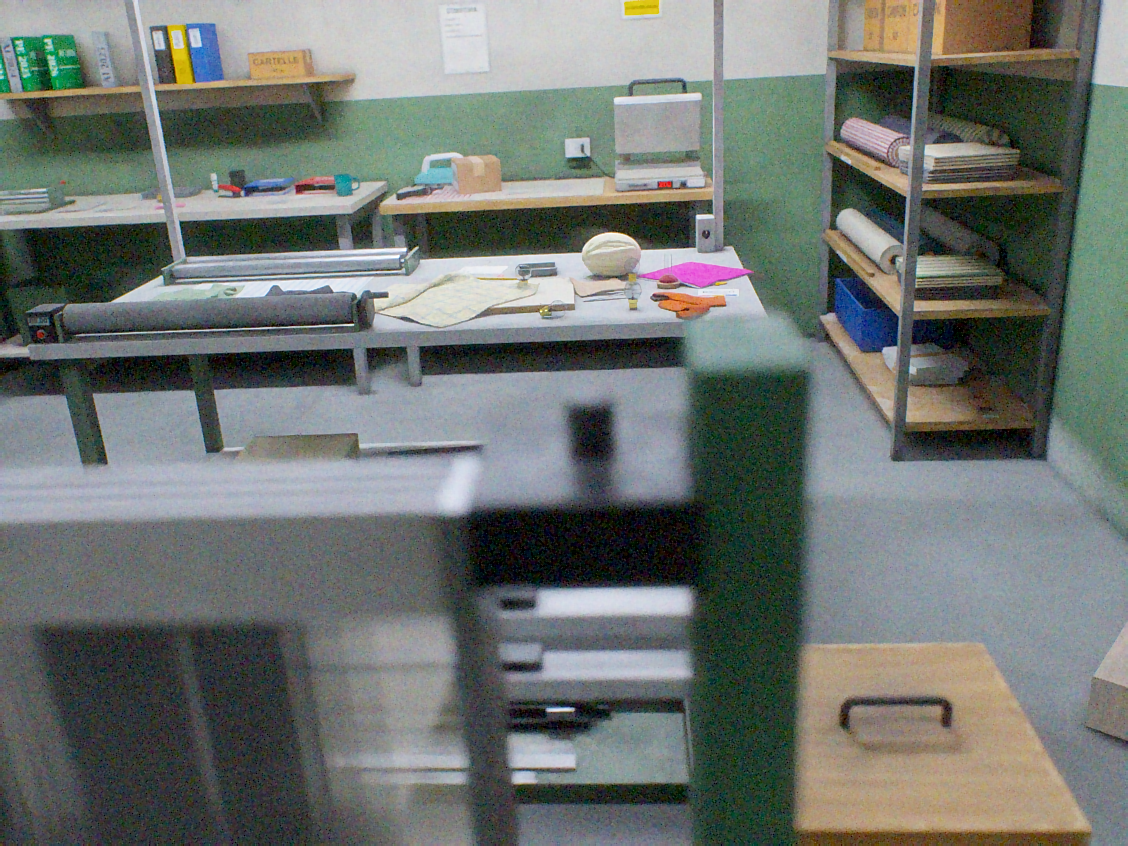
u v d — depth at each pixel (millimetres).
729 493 436
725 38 4800
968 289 3679
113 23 4947
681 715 1468
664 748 1403
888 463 3736
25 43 4784
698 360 424
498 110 4981
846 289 4815
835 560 3085
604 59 4867
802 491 433
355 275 3224
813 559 3098
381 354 5432
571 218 5146
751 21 4767
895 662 1230
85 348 2625
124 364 5525
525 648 923
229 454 3583
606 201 4468
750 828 499
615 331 2521
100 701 519
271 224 5253
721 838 502
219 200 4798
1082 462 3394
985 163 3518
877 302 5044
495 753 514
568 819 2126
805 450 427
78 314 2620
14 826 572
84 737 528
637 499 430
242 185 5190
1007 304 3595
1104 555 3024
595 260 2956
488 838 524
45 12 4948
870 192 5010
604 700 1510
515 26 4839
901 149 3771
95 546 480
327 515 467
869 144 4226
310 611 486
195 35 4728
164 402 4872
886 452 3832
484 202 4503
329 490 485
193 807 559
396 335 2560
